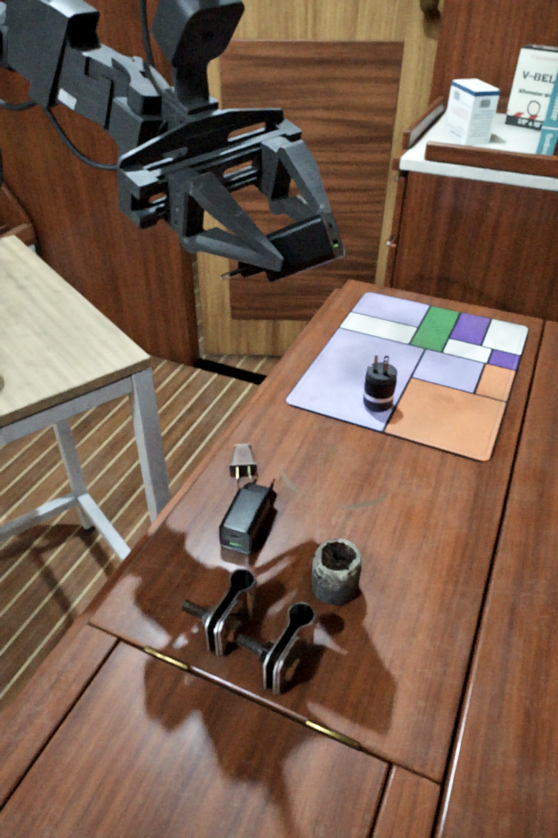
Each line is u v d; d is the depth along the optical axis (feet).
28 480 5.398
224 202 1.306
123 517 5.074
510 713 1.505
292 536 1.925
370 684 1.560
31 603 4.447
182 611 1.720
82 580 4.600
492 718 1.496
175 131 1.360
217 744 1.448
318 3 4.737
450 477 2.126
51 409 2.368
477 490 2.079
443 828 1.317
